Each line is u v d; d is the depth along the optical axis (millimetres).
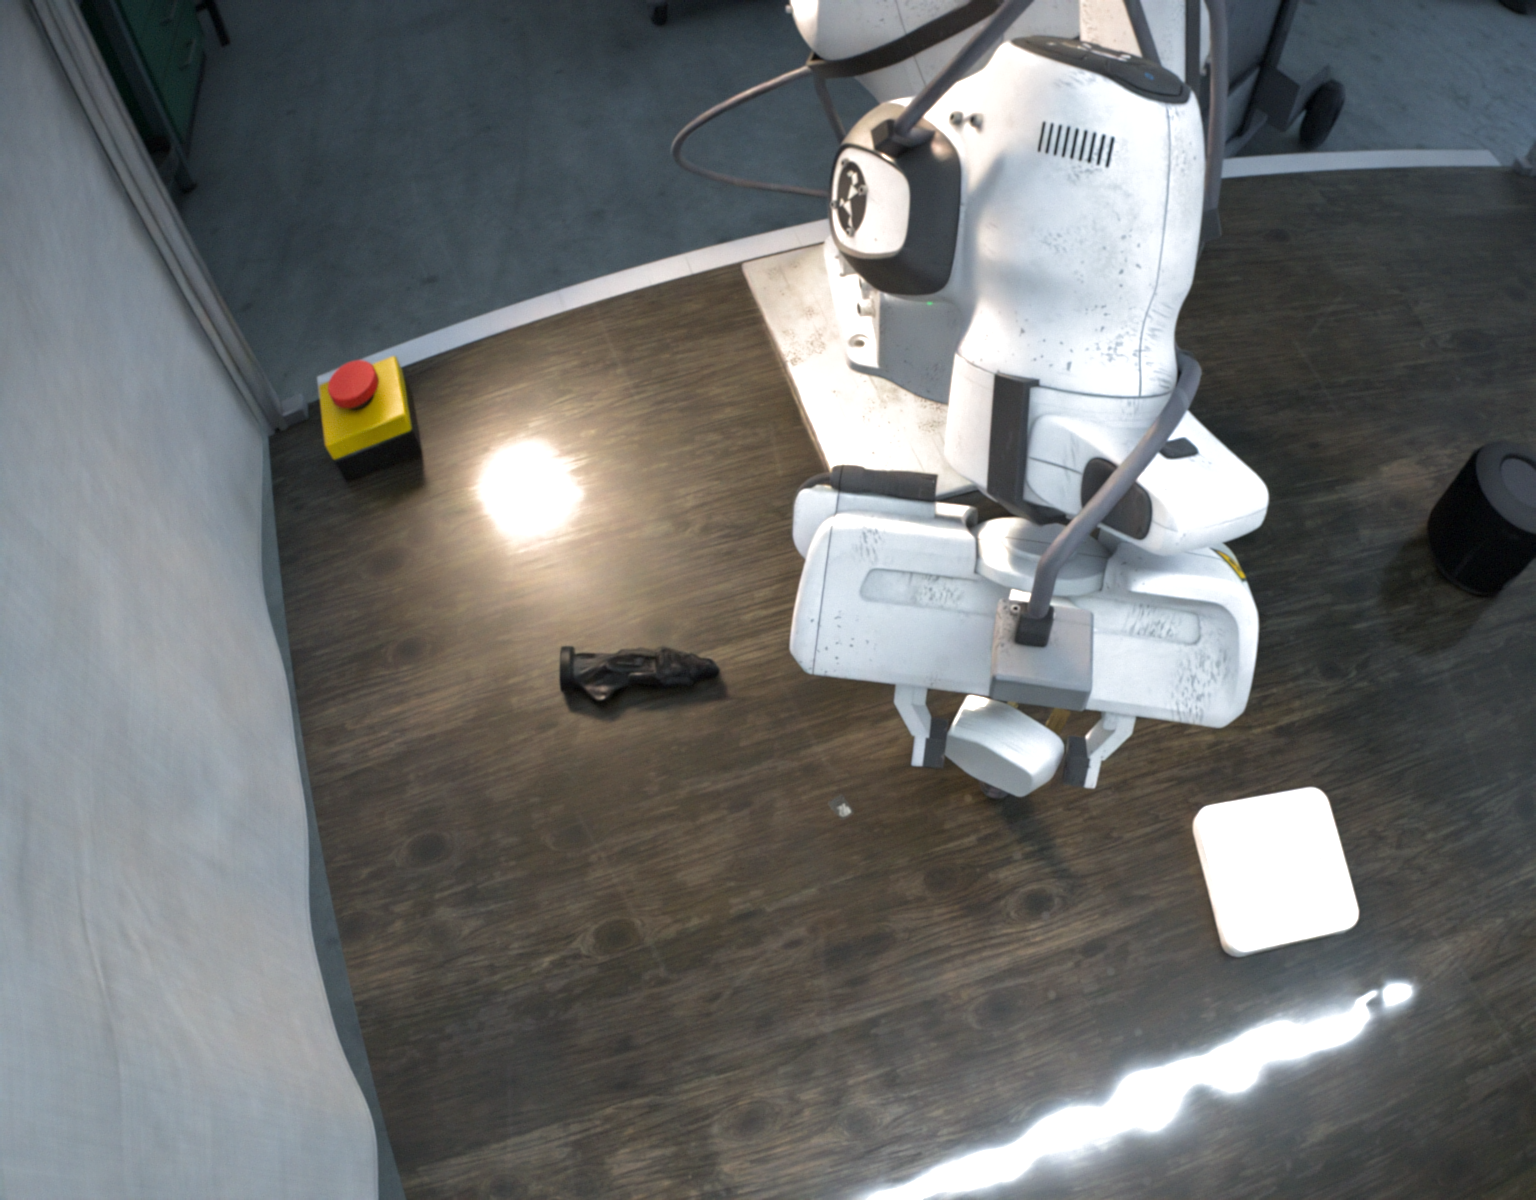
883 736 809
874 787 798
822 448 872
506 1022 744
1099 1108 734
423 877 773
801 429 888
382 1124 1501
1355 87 2253
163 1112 448
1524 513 754
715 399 897
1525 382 939
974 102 387
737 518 861
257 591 822
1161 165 358
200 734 622
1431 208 1014
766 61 2182
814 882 777
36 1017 363
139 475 601
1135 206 365
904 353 860
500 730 807
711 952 761
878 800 795
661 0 2121
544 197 2034
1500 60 2383
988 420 428
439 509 863
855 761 803
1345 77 2265
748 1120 729
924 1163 722
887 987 756
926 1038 747
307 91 2197
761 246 956
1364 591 856
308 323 1938
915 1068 741
